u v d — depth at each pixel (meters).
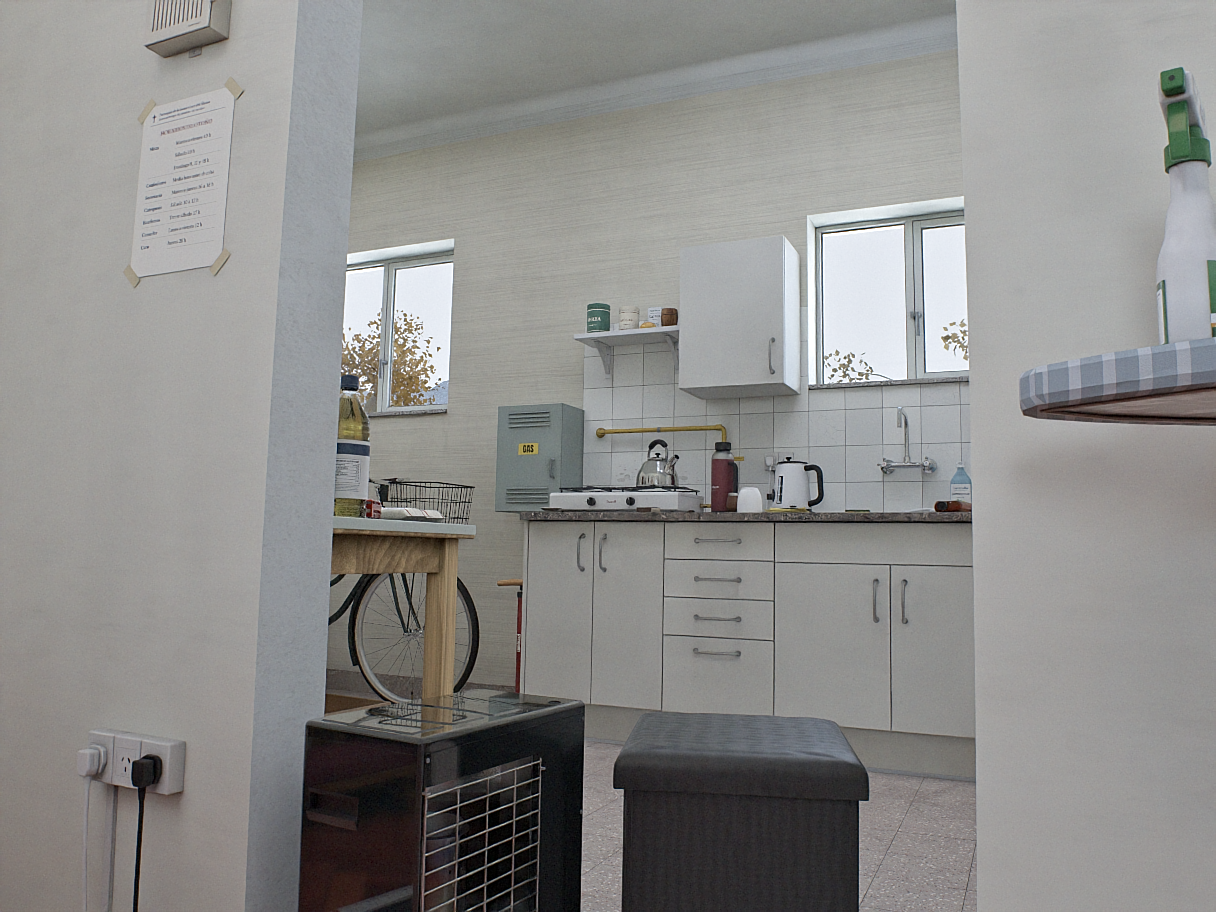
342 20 1.544
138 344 1.513
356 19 1.577
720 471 3.783
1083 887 0.881
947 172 3.791
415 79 4.456
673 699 3.437
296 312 1.432
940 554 3.108
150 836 1.387
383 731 1.223
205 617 1.386
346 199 1.544
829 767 1.457
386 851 1.187
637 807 1.499
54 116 1.680
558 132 4.590
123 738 1.388
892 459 3.760
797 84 4.101
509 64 4.303
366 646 4.729
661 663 3.472
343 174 1.539
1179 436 0.890
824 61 4.061
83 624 1.497
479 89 4.546
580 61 4.265
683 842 1.484
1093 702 0.895
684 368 3.853
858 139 3.960
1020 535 0.940
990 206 0.986
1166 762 0.864
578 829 1.486
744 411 4.040
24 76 1.736
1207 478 0.876
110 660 1.462
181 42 1.517
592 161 4.491
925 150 3.838
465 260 4.736
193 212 1.492
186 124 1.523
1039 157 0.971
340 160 1.533
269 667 1.359
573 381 4.402
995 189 0.986
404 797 1.182
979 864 0.921
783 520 3.301
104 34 1.646
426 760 1.181
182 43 1.520
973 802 2.784
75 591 1.514
